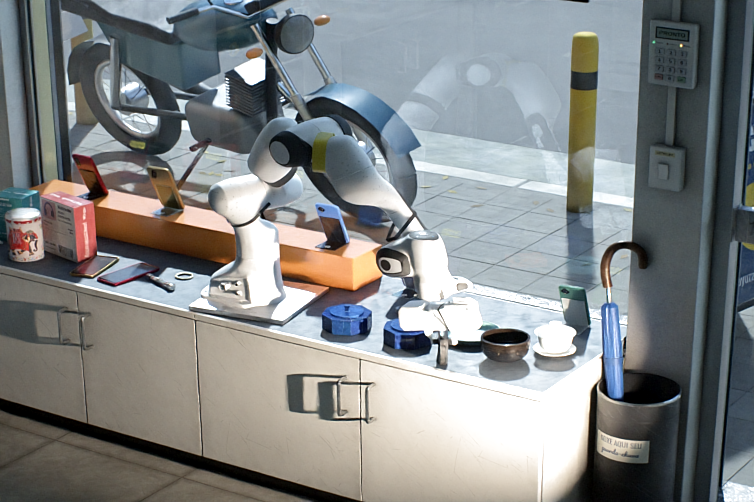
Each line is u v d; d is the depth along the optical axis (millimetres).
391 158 6835
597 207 7351
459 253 6856
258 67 7225
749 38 4386
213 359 4960
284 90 7214
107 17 7471
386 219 7079
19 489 5072
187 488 5077
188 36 7115
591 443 4725
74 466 5207
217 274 4989
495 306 4967
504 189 7590
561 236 7028
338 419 4796
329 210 5074
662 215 4560
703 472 4849
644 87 4463
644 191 4563
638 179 4561
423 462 4694
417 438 4677
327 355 4739
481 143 8216
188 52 7344
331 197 7235
